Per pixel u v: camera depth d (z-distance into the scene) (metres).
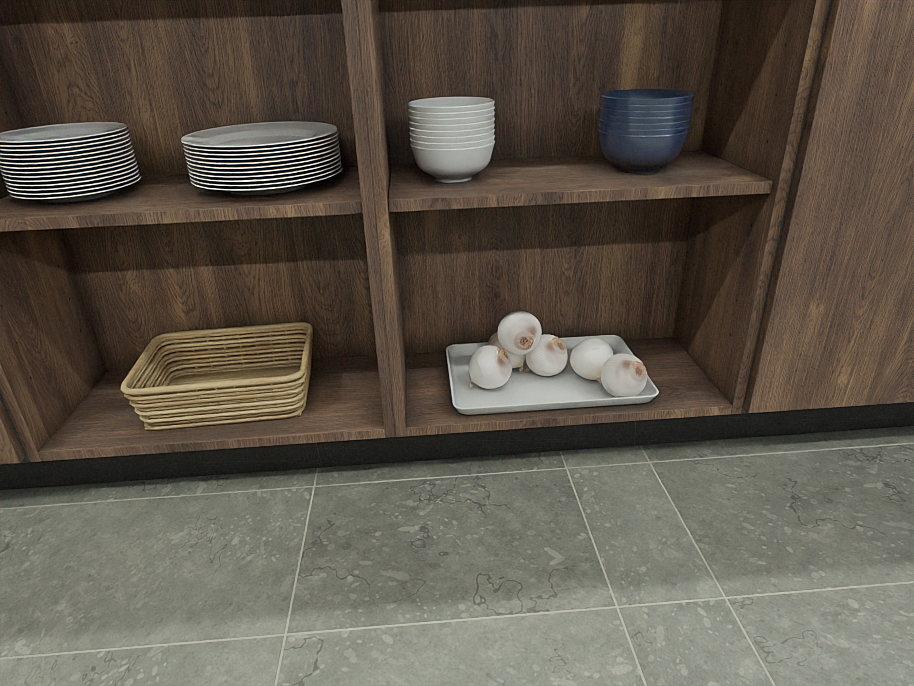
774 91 0.900
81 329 1.173
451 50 1.033
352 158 1.101
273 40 1.008
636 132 0.923
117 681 0.784
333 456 1.140
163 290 1.186
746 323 1.017
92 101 1.029
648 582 0.896
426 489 1.088
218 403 1.047
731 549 0.946
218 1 0.977
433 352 1.287
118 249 1.144
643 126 0.916
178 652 0.818
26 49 0.988
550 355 1.132
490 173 1.018
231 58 1.015
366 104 0.814
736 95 1.004
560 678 0.770
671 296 1.271
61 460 1.101
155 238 1.140
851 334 1.010
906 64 0.824
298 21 0.998
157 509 1.064
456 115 0.890
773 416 1.172
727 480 1.085
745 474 1.098
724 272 1.080
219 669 0.794
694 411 1.079
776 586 0.882
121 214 0.867
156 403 1.031
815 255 0.941
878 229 0.929
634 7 1.024
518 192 0.900
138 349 1.238
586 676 0.771
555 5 1.014
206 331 1.202
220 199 0.918
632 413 1.072
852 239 0.933
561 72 1.061
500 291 1.238
